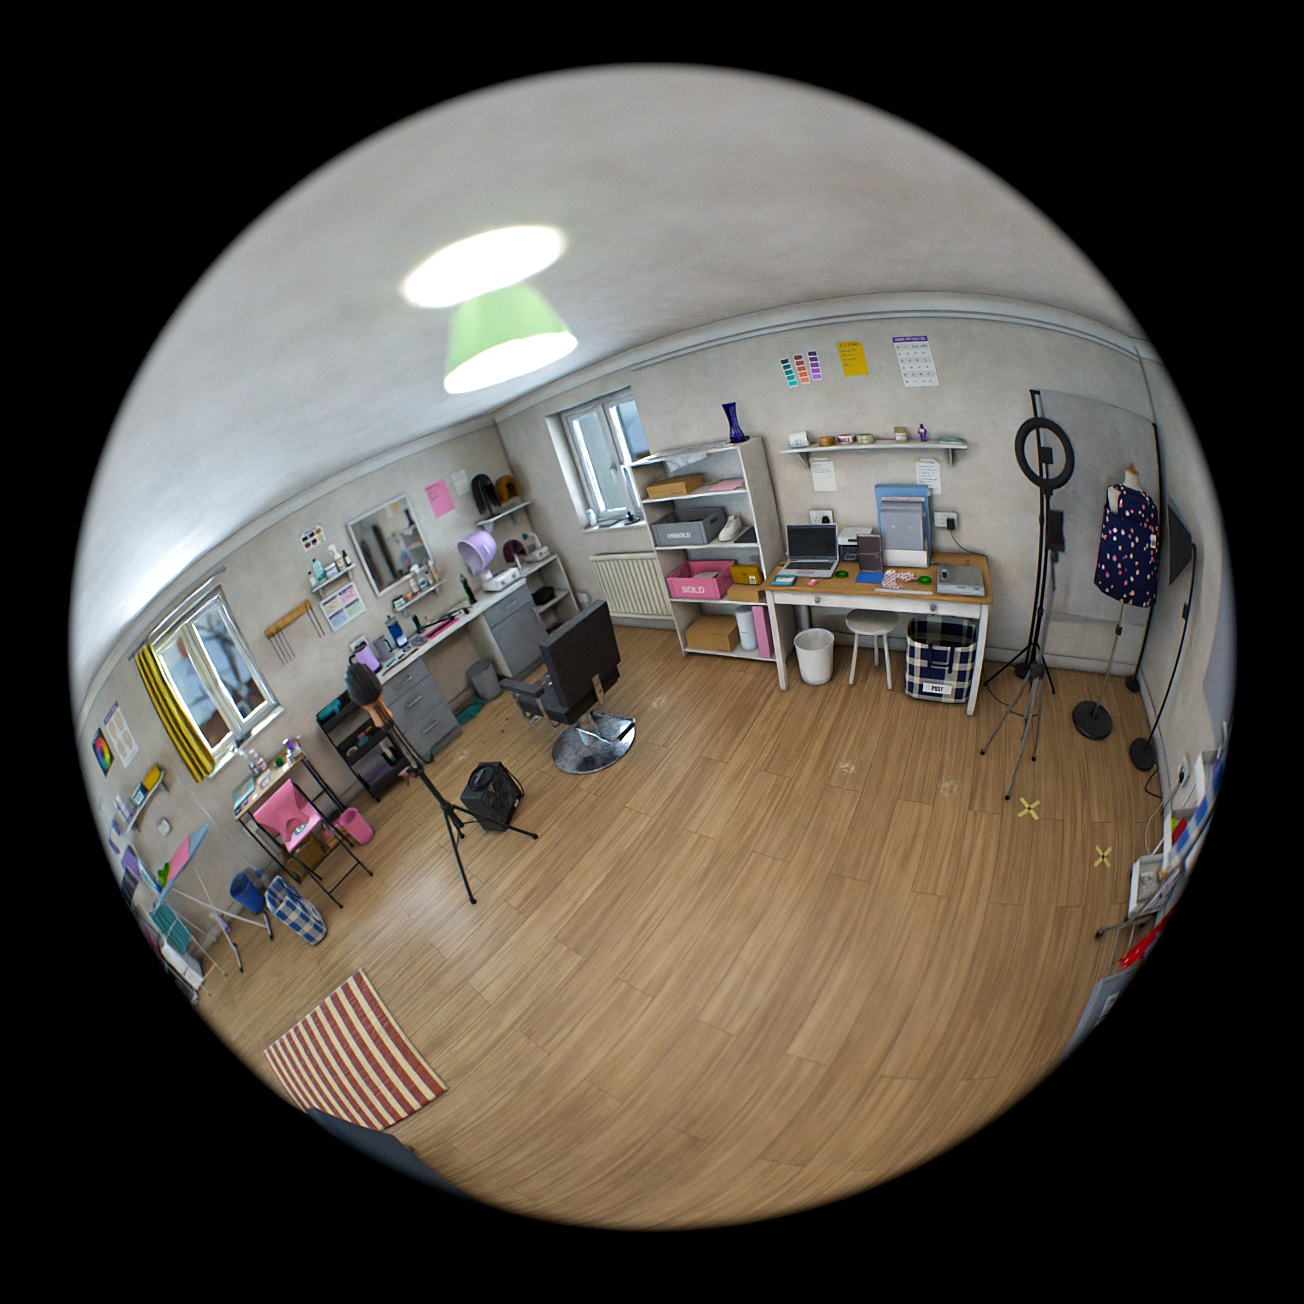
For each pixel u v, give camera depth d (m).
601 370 2.803
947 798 1.695
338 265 0.354
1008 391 1.449
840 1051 0.919
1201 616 0.596
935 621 2.278
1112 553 1.091
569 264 0.831
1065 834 1.180
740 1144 0.654
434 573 3.361
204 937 1.299
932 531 2.209
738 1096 0.868
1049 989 0.634
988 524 1.954
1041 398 1.290
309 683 2.618
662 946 1.548
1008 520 1.855
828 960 1.282
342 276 0.399
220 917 1.577
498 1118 0.818
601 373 2.826
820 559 2.501
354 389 1.089
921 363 1.689
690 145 0.321
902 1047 0.822
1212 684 0.435
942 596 1.834
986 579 1.834
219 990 0.910
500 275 0.758
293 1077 0.566
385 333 0.789
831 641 2.698
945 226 0.509
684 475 2.975
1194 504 0.492
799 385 2.187
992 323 1.259
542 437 3.497
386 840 2.437
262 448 0.998
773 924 1.505
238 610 2.080
